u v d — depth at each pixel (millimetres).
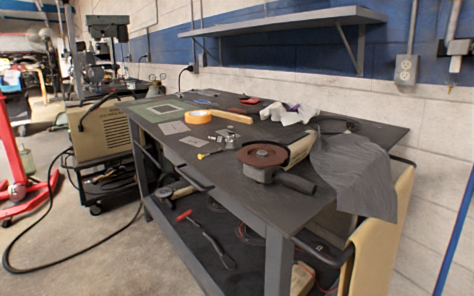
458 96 700
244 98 1295
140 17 3104
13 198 1735
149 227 1549
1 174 2292
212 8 1729
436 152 770
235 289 894
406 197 650
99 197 1607
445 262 685
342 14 686
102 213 1686
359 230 450
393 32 819
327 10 723
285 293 524
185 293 1081
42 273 1205
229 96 1517
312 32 1105
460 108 701
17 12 13347
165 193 1492
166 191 1516
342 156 621
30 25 15440
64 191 1970
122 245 1384
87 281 1149
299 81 1222
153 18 2717
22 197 1799
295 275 863
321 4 1037
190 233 1221
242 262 1025
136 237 1454
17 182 1769
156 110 1221
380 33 857
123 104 1397
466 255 758
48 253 1326
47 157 2676
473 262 749
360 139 710
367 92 941
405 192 625
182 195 1547
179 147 738
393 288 968
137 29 3288
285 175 472
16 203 1754
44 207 1750
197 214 1379
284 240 470
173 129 909
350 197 473
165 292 1087
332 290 863
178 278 1162
